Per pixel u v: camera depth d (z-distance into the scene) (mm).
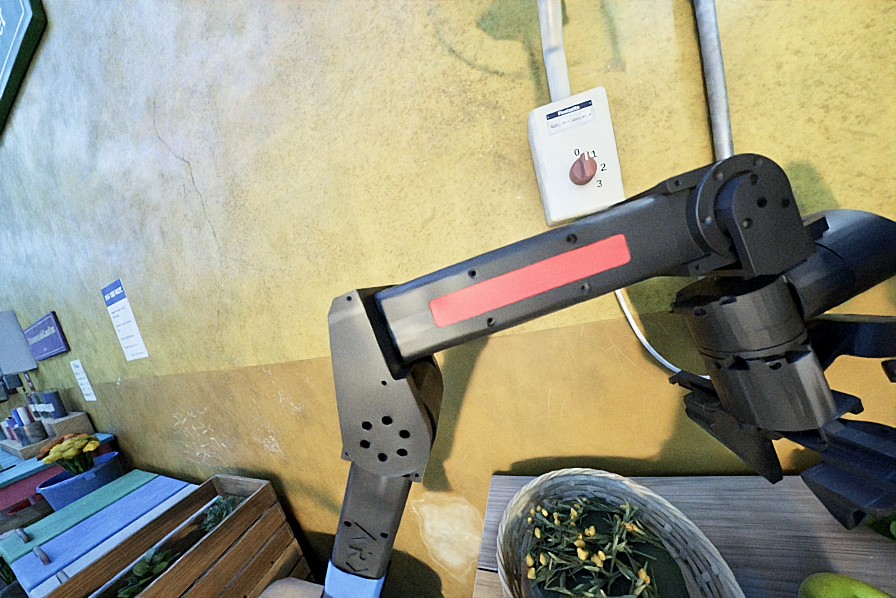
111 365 1014
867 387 285
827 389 128
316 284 528
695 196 120
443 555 586
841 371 291
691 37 273
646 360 366
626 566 242
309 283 534
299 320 565
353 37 399
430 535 584
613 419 398
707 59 263
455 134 384
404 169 421
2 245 1244
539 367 419
